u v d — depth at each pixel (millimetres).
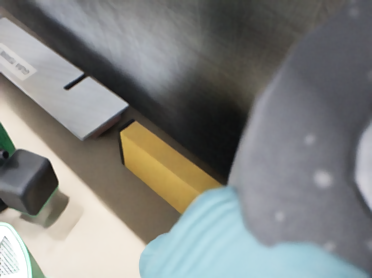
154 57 315
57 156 390
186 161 297
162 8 270
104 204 352
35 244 343
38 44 449
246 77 245
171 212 336
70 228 345
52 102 395
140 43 319
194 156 362
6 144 329
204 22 245
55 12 415
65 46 450
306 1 183
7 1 514
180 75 302
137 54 333
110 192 357
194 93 301
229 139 302
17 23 522
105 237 334
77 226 345
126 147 335
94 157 382
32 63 433
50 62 428
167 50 295
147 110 383
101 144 389
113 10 321
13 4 503
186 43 272
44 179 307
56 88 405
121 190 356
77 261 327
